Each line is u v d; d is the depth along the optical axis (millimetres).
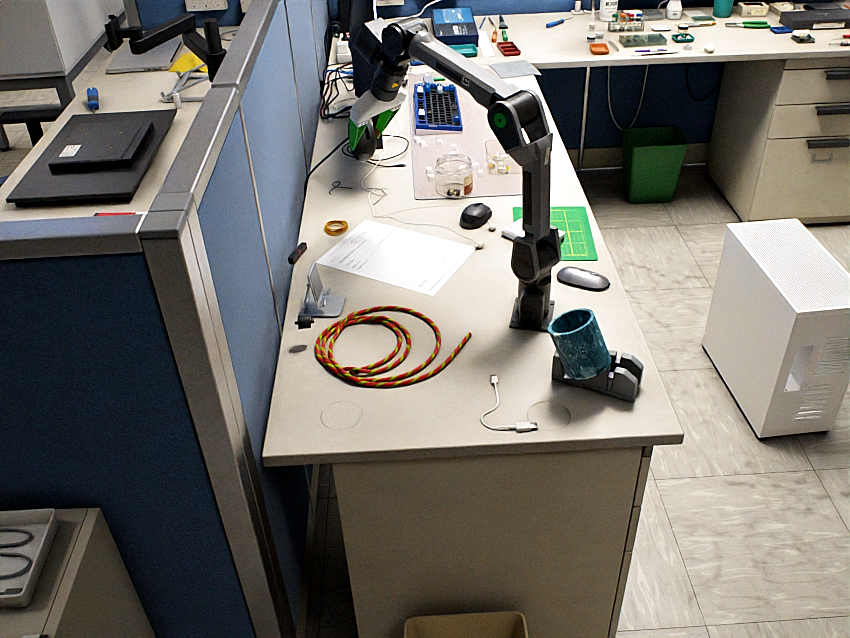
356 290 1685
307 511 1974
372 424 1363
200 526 1335
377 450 1314
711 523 2079
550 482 1406
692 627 1844
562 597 1615
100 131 2262
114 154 2134
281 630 1537
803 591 1907
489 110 1382
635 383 1357
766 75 2972
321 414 1386
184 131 2386
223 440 1215
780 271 2177
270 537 1481
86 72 5044
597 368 1348
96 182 2062
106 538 1304
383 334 1561
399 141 2275
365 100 1602
